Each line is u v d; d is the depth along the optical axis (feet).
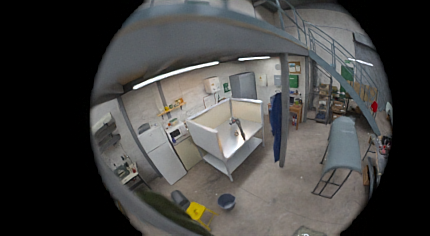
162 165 6.710
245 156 8.764
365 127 9.056
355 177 5.010
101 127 3.865
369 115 7.276
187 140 8.389
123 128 5.613
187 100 9.736
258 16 14.661
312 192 5.529
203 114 8.811
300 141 10.205
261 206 5.679
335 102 10.944
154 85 7.155
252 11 13.324
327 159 4.337
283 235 3.712
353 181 4.844
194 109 10.445
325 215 3.873
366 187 3.636
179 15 1.186
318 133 10.627
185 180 7.957
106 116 4.013
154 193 1.896
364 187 3.782
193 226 2.723
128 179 4.725
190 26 1.401
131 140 6.223
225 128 9.720
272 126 6.431
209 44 1.784
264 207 5.584
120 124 5.377
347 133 4.448
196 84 10.093
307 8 13.080
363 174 4.668
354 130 4.493
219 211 5.639
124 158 5.515
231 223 4.878
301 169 7.485
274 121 6.262
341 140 4.282
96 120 3.360
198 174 8.491
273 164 8.505
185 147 8.326
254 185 7.137
